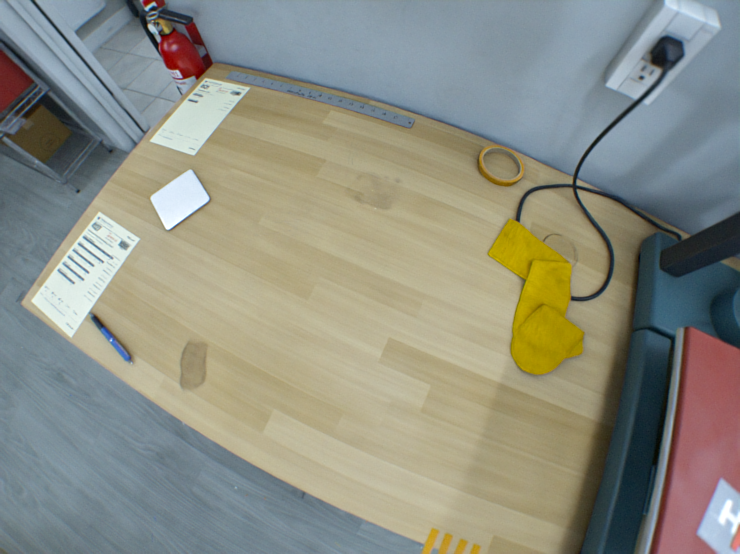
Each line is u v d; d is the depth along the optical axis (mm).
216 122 612
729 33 283
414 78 563
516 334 468
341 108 622
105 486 1033
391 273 503
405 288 496
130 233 524
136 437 1103
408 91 598
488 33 426
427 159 579
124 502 1017
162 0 510
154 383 438
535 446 417
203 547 979
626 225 543
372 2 451
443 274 504
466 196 553
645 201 557
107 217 535
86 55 1149
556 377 450
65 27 1026
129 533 980
